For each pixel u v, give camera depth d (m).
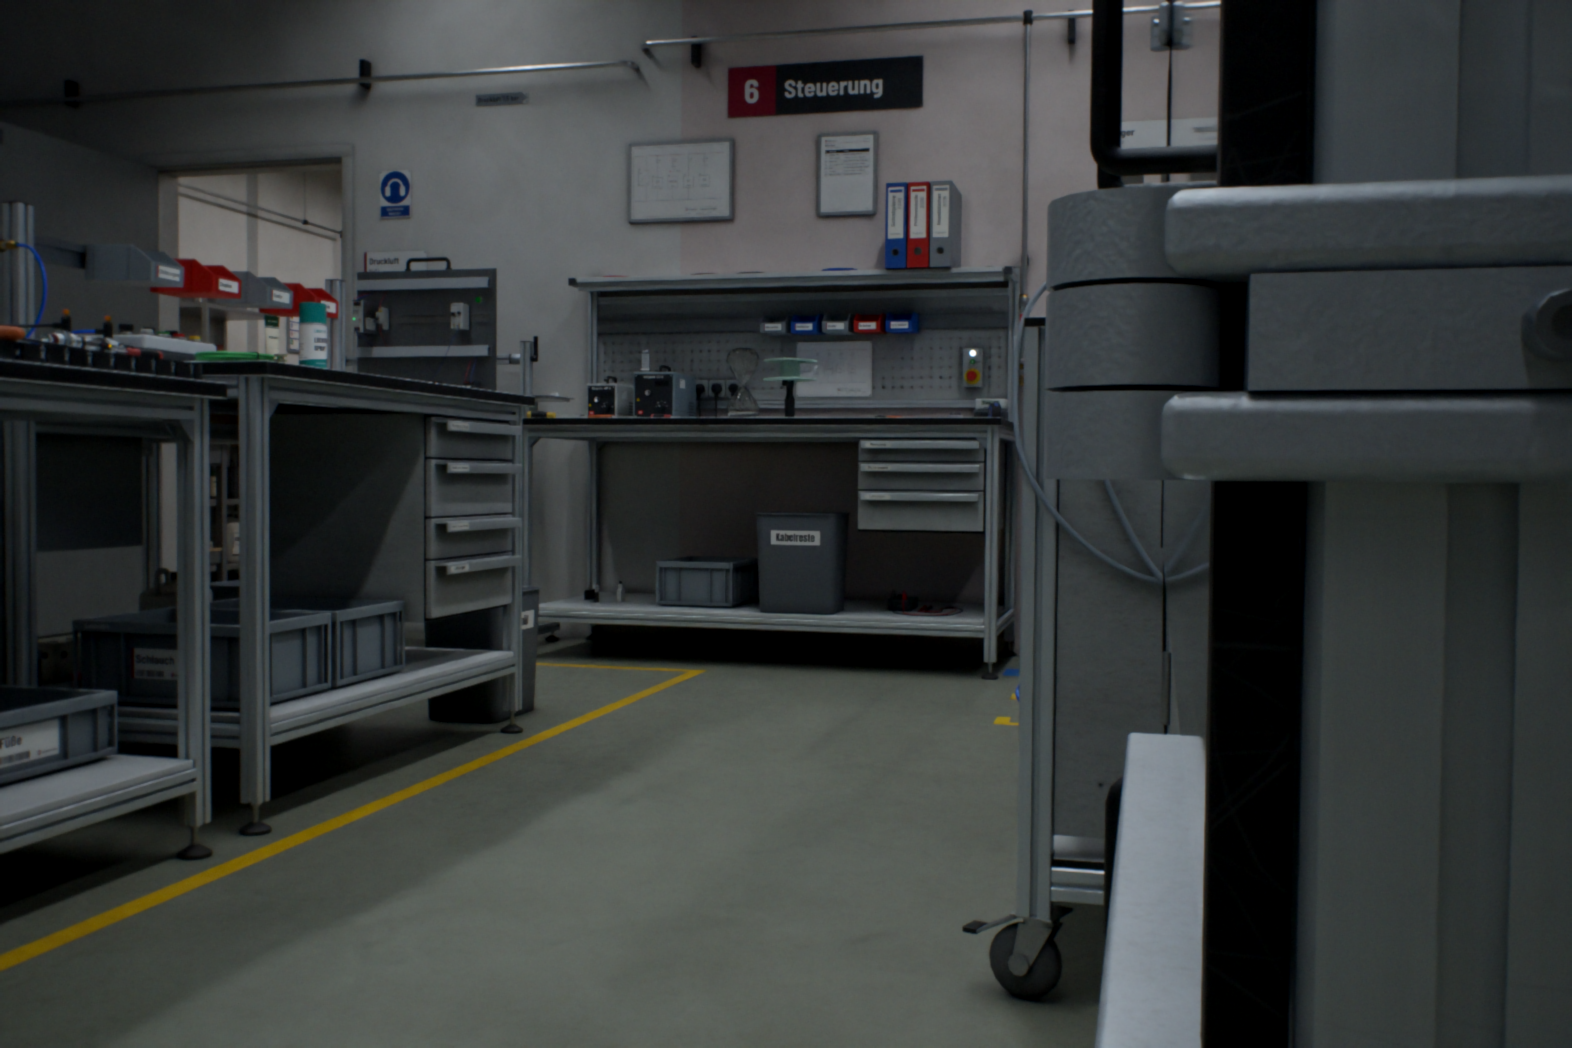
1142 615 1.834
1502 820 0.180
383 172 6.257
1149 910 0.518
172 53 6.501
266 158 6.387
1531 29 0.176
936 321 5.652
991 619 4.956
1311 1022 0.181
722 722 4.050
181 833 2.754
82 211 6.094
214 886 2.405
